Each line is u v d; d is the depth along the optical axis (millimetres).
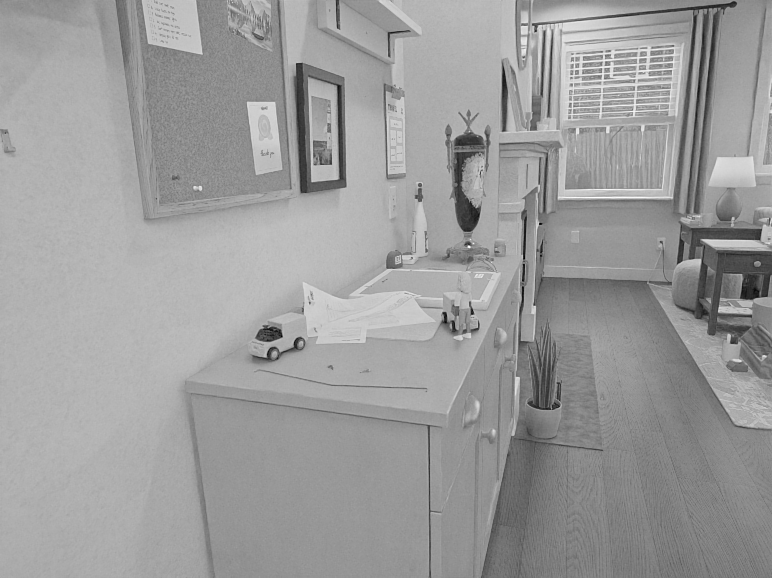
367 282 1557
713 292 3301
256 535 927
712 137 4492
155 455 851
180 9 832
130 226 778
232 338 1036
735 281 3693
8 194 603
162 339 853
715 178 4200
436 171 2037
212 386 863
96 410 736
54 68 649
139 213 793
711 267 3398
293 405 819
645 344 3264
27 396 638
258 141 1062
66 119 668
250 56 1021
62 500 691
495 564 1524
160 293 844
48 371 663
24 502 640
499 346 1438
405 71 1986
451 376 861
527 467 2001
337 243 1492
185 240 893
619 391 2623
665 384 2685
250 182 1044
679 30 4373
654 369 2878
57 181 661
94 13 698
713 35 4253
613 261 4987
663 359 3015
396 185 1976
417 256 1868
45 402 661
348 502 844
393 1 1695
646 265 4902
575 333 3509
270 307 1166
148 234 813
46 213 650
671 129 4650
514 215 2025
